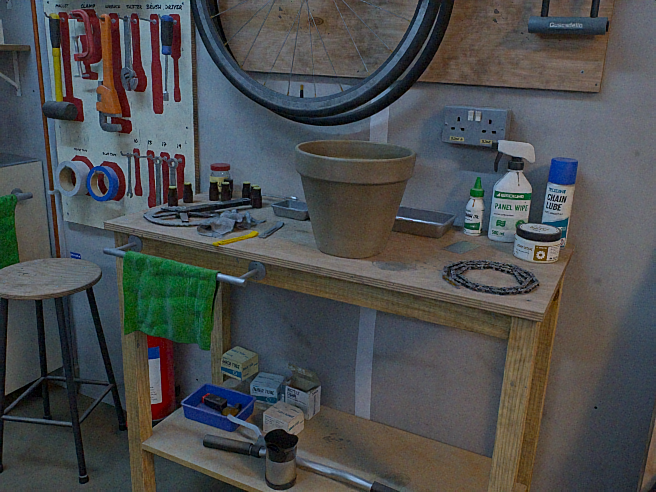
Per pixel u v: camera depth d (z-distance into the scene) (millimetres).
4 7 2058
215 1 1653
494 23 1368
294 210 1521
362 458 1609
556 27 1271
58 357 2373
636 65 1280
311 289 1271
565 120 1367
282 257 1263
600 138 1345
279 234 1415
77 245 2193
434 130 1506
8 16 2060
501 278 1193
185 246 1396
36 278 1856
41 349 2091
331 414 1796
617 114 1318
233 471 1541
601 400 1489
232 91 1739
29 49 2045
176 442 1644
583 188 1386
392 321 1694
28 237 2163
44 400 2177
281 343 1889
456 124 1431
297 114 1516
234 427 1690
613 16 1276
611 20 1270
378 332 1723
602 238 1395
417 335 1670
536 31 1297
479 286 1148
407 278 1174
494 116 1388
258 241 1359
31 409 2287
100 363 2301
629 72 1288
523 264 1277
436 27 1388
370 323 1727
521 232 1295
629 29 1269
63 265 1970
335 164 1166
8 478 1928
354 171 1163
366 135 1590
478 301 1088
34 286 1797
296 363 1882
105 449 2081
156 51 1797
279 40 1615
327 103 1476
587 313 1452
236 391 1802
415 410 1733
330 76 1593
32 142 2163
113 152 1974
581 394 1508
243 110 1738
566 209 1350
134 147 1929
